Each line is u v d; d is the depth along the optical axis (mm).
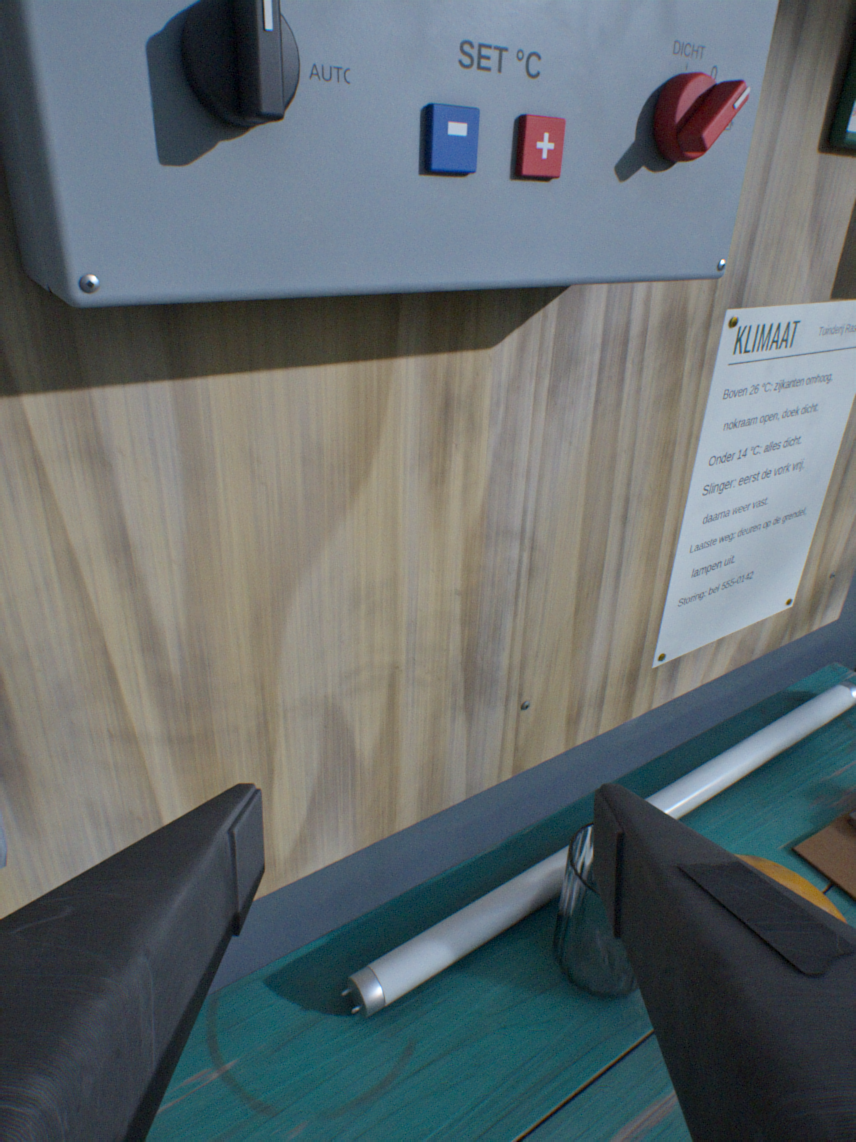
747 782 660
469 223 270
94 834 385
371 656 446
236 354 327
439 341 384
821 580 761
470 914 500
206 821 126
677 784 620
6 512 299
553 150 273
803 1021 76
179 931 101
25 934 93
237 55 197
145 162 205
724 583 648
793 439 618
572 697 586
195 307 309
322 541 392
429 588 450
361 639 436
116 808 386
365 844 514
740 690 2264
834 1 445
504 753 565
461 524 444
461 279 277
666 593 603
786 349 560
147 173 206
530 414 440
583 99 276
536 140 268
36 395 289
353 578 414
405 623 451
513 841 590
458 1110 415
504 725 550
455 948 483
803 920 94
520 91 260
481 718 531
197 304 309
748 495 613
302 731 439
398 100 237
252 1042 444
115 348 298
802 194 500
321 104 225
